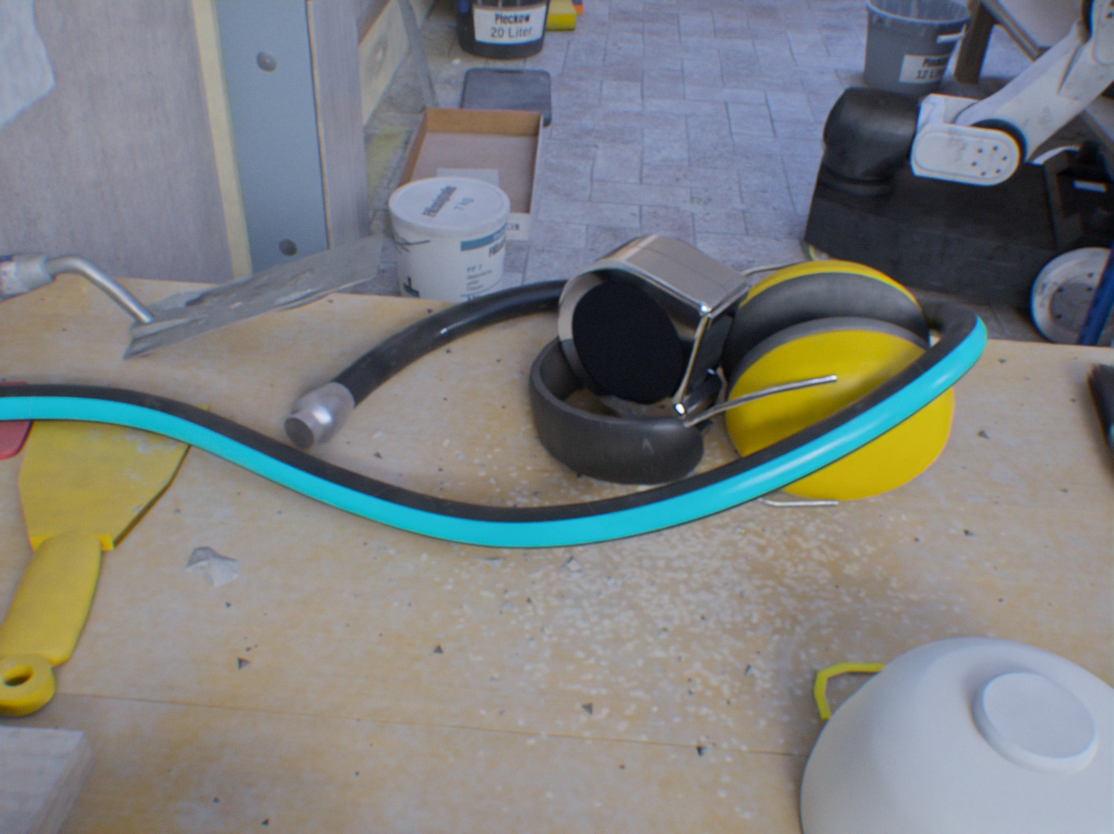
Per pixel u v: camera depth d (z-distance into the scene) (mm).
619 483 491
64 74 1339
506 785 376
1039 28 2837
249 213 2008
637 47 3563
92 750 380
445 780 376
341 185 2065
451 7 3838
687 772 383
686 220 2547
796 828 367
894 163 2270
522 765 383
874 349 457
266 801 367
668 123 3035
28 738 362
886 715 342
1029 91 2133
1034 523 499
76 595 423
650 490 435
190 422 498
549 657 423
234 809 364
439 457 520
